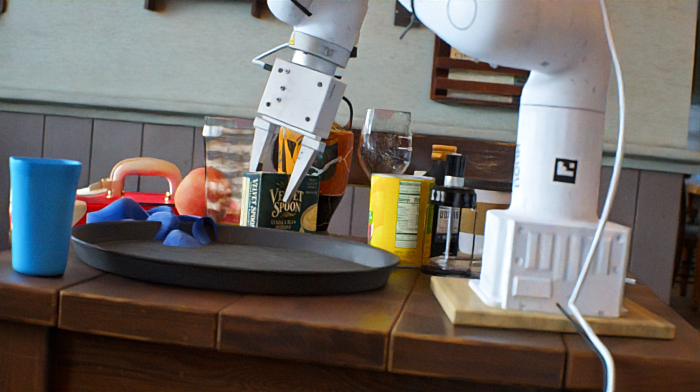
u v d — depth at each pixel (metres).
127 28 3.532
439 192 1.139
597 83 0.909
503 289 0.889
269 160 3.495
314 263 1.126
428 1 0.896
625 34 3.314
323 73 1.249
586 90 0.904
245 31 3.478
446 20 0.879
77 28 3.556
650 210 3.339
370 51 3.427
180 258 1.064
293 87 1.263
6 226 3.639
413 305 0.938
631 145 3.277
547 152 0.910
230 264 1.057
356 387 0.881
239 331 0.820
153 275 0.918
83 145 3.580
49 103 3.558
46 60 3.579
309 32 1.243
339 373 0.882
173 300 0.848
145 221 1.194
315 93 1.250
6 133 3.617
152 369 0.904
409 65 3.413
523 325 0.857
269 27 3.467
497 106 3.384
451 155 1.146
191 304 0.839
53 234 0.890
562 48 0.887
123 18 3.532
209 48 3.498
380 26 3.418
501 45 0.859
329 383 0.884
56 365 0.917
